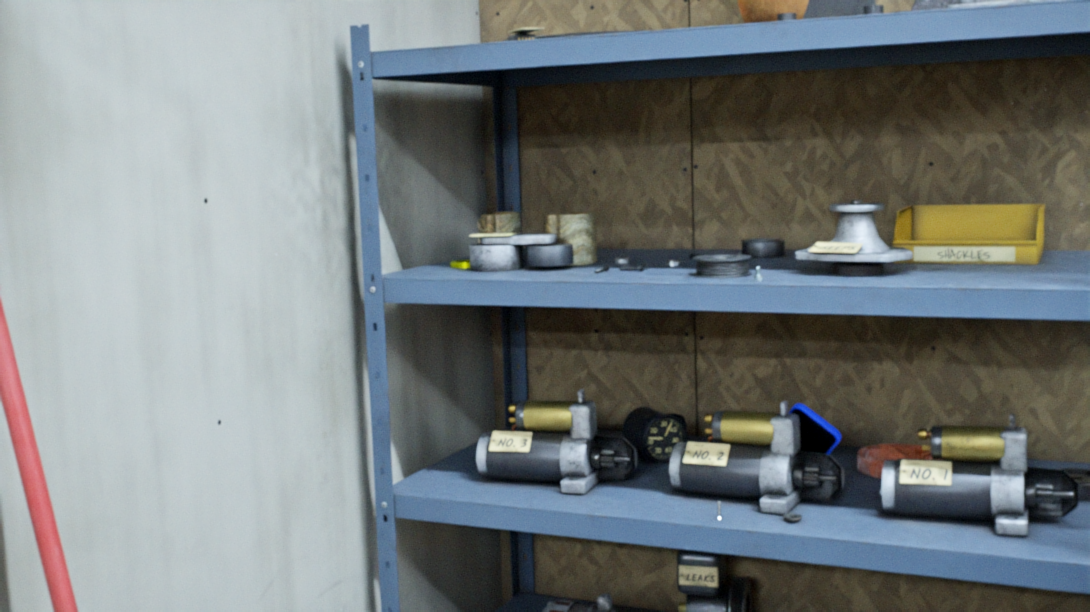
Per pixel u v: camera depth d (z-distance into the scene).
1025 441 1.624
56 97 1.368
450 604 2.238
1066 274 1.609
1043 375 1.964
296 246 1.784
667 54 1.632
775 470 1.747
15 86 1.316
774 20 1.819
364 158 1.845
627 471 1.907
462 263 1.971
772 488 1.751
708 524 1.703
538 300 1.759
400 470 2.066
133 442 1.490
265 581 1.735
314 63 1.815
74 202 1.396
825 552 1.633
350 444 1.925
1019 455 1.626
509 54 1.727
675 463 1.827
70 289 1.393
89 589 1.430
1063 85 1.896
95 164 1.423
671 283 1.672
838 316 2.088
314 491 1.839
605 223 2.241
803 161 2.077
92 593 1.434
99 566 1.443
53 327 1.371
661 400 2.242
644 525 1.737
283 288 1.758
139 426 1.499
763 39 1.577
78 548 1.413
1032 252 1.736
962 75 1.955
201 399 1.602
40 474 1.258
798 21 1.555
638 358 2.250
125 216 1.469
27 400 1.340
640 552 2.300
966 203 1.978
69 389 1.395
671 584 2.283
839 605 2.154
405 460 2.080
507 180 2.303
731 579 2.232
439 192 2.167
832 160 2.057
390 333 2.027
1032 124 1.922
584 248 1.953
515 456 1.914
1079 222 1.913
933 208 1.964
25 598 1.344
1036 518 1.679
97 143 1.425
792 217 2.098
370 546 1.985
